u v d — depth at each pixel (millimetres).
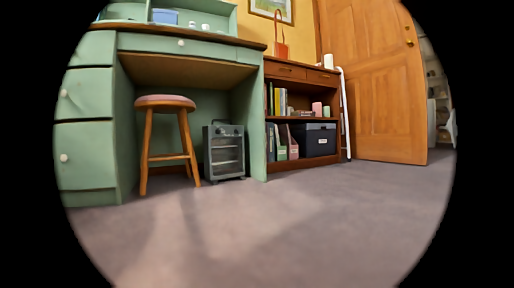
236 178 1103
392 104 1330
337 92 1493
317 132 1415
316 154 1423
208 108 1345
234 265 351
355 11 1509
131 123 977
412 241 364
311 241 426
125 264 331
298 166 1324
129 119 927
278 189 859
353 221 508
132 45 668
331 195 746
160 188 918
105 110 624
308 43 1853
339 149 1509
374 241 397
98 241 400
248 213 605
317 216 561
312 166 1387
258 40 1584
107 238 423
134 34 668
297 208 632
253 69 969
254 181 1020
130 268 321
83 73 576
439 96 3227
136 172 1047
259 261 362
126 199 739
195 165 885
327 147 1476
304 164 1349
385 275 280
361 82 1554
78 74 566
